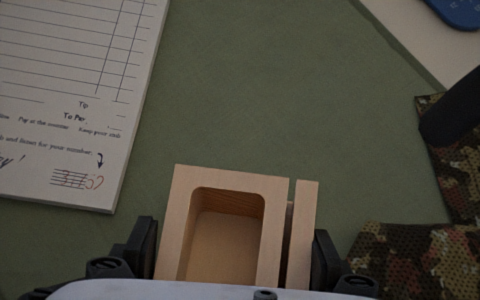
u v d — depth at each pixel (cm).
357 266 26.7
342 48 31.8
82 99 29.7
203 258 26.3
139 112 29.8
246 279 26.0
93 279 17.3
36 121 29.3
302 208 24.0
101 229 28.1
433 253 26.3
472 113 5.6
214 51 31.7
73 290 16.4
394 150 29.7
